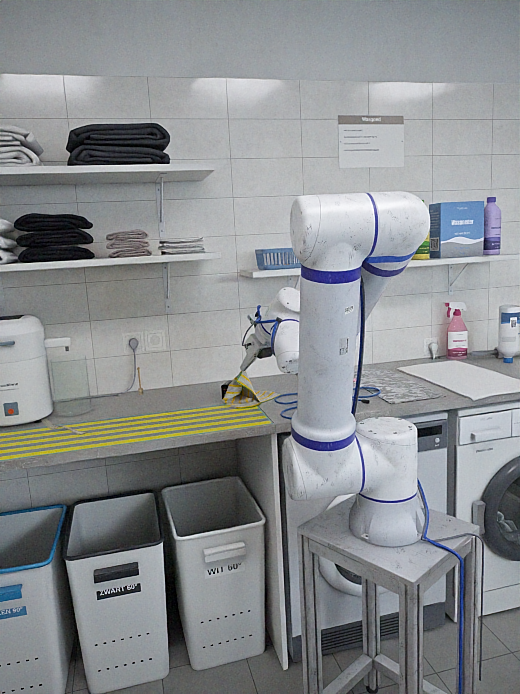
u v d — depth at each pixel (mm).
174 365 2219
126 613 1780
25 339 1783
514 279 2559
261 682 1829
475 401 1872
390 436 1320
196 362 2240
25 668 1728
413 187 2356
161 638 1832
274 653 1954
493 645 1936
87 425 1786
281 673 1862
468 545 1389
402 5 2224
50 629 1724
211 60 2074
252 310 2264
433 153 2354
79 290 2081
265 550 1972
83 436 1681
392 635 1974
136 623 1797
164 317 2178
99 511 2098
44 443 1638
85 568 1714
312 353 1192
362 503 1391
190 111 2077
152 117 2047
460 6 2287
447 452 1976
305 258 1103
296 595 1844
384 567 1265
